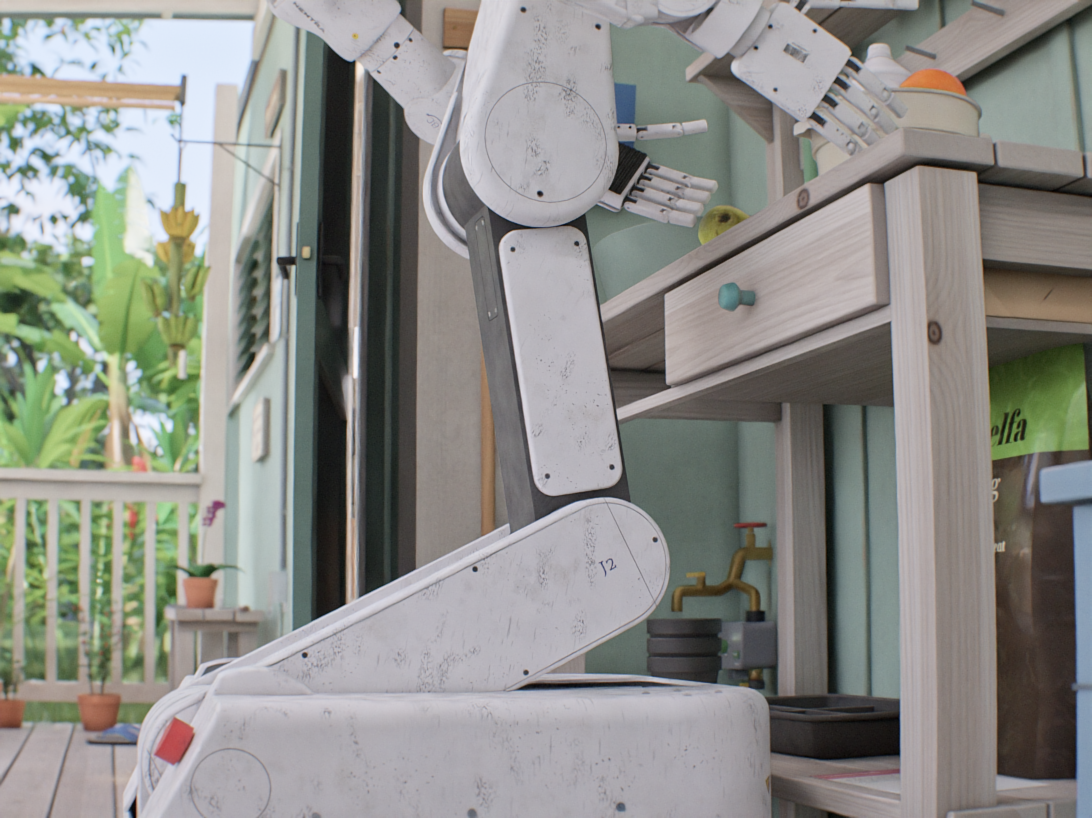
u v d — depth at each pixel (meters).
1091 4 1.789
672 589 2.759
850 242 1.344
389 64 1.738
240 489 6.252
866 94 1.482
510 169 1.466
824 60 1.334
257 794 1.175
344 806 1.194
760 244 1.534
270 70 5.759
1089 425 1.405
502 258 1.511
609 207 1.754
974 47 1.972
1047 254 1.323
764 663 2.527
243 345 6.868
